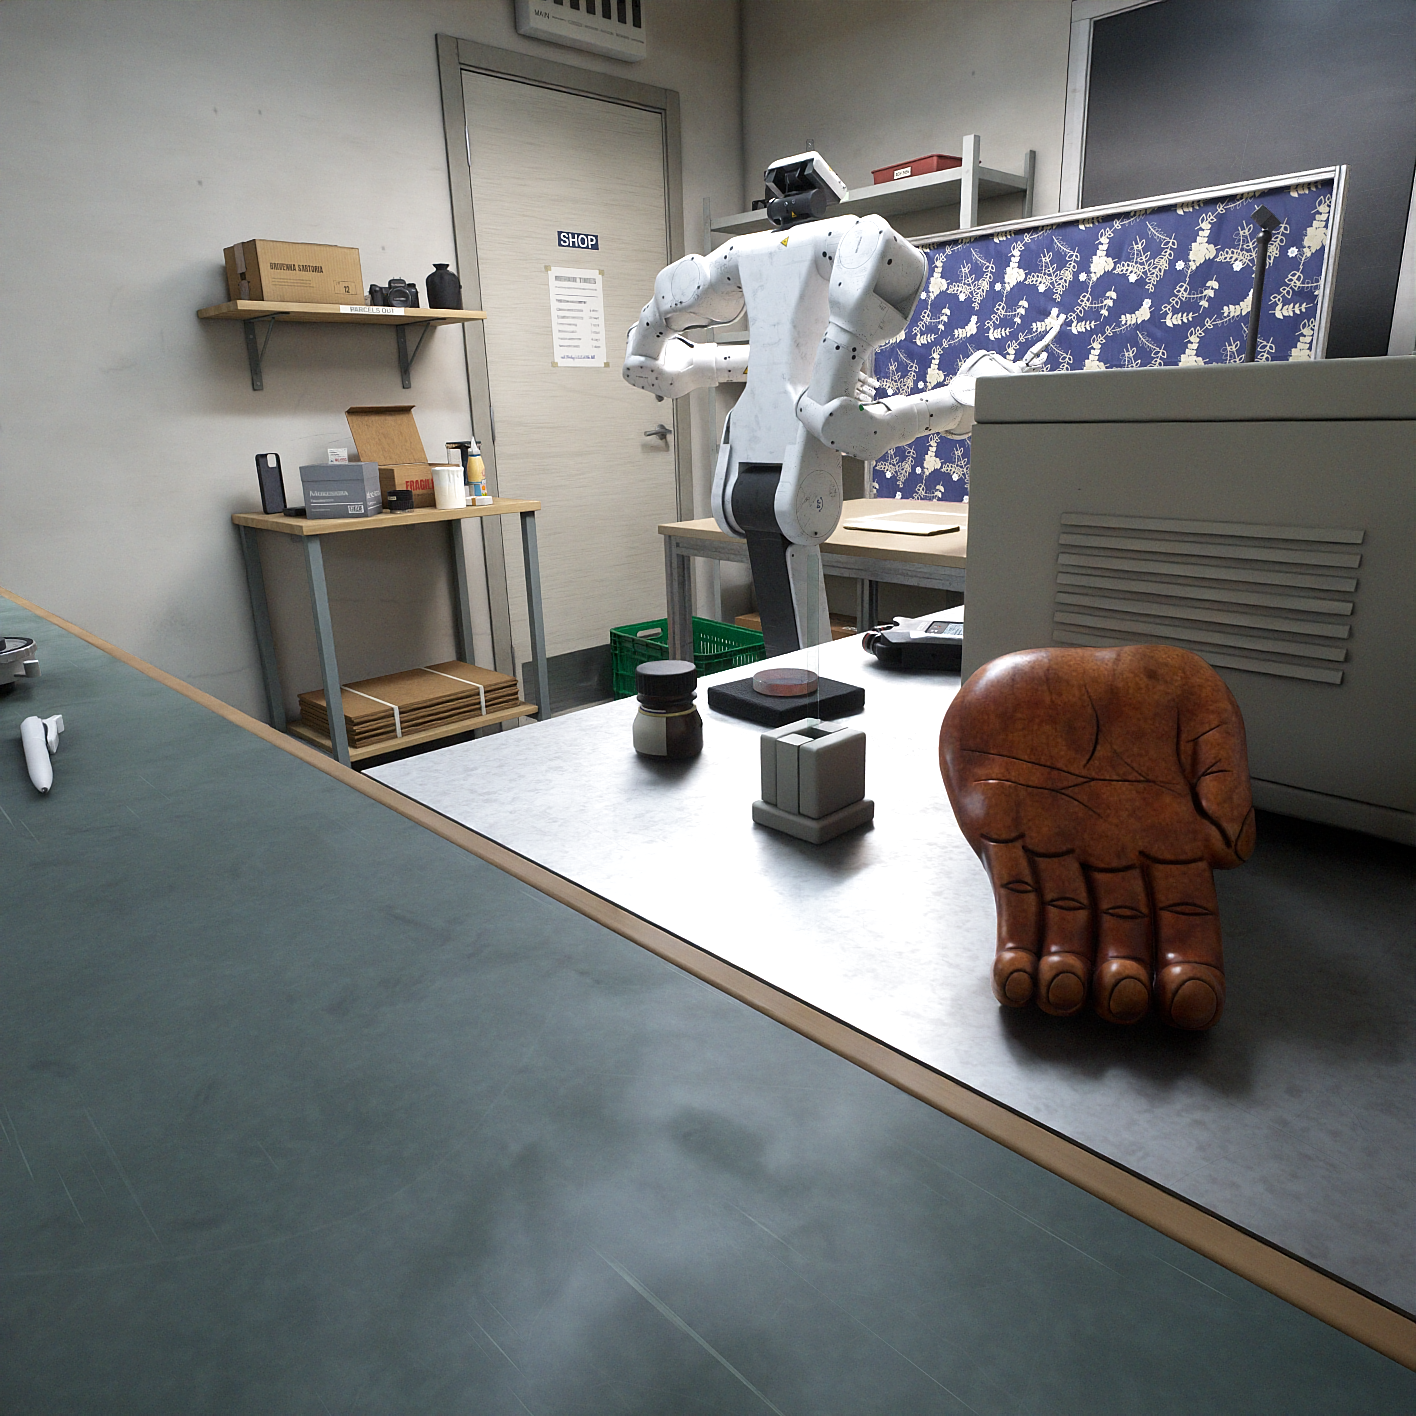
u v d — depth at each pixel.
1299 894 0.375
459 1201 0.241
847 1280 0.216
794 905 0.378
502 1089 0.280
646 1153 0.255
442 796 0.495
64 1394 0.196
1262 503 0.397
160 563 2.552
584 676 3.559
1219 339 2.261
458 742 3.253
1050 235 2.494
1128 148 2.704
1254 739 0.419
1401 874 0.388
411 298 2.728
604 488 3.468
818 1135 0.259
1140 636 0.444
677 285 2.016
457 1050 0.298
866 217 1.686
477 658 3.245
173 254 2.445
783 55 3.404
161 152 2.388
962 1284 0.214
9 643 0.731
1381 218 2.343
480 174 2.947
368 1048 0.300
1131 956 0.304
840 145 3.321
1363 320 2.411
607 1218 0.235
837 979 0.329
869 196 2.922
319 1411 0.191
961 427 1.919
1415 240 2.295
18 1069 0.295
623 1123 0.266
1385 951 0.335
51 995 0.333
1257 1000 0.311
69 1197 0.246
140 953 0.358
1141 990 0.285
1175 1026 0.290
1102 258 2.413
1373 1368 0.193
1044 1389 0.191
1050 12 2.756
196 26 2.390
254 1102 0.278
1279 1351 0.197
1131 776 0.333
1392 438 0.362
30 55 2.188
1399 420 0.360
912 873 0.400
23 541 2.343
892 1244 0.225
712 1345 0.202
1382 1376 0.192
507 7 2.909
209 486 2.598
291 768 0.541
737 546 2.373
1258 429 0.392
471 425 3.077
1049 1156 0.249
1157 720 0.337
